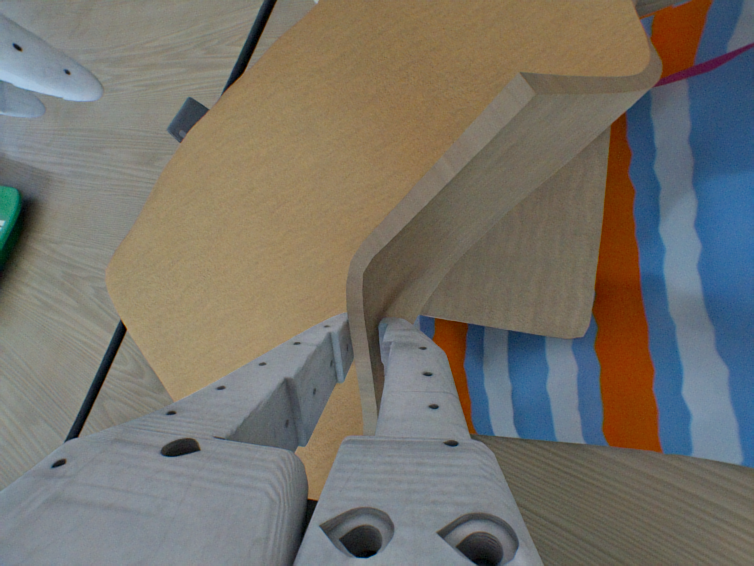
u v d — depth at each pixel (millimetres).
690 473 141
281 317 173
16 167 579
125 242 174
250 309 172
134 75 476
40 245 469
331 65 156
